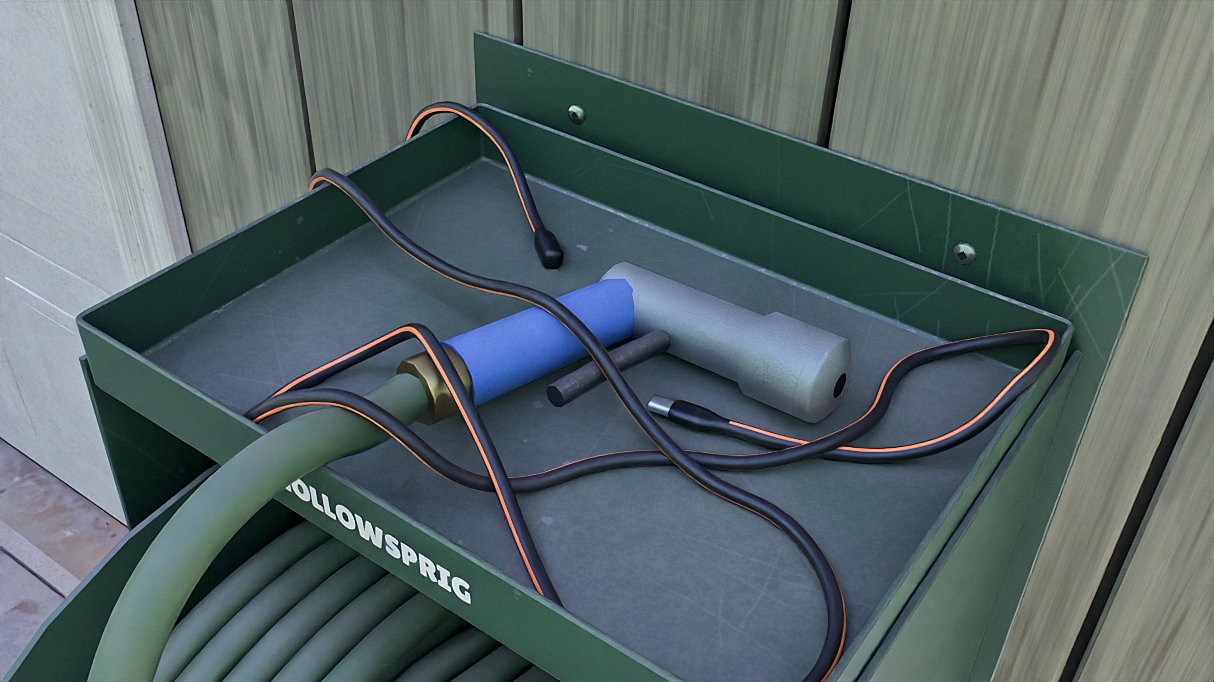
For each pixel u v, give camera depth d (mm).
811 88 591
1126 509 604
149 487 605
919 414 545
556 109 695
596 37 657
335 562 616
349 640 575
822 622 447
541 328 530
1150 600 621
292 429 437
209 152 954
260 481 419
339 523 467
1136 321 549
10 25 1324
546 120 705
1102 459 596
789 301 615
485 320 594
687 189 641
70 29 948
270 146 899
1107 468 597
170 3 884
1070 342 569
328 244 641
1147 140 506
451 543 424
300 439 435
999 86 533
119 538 1907
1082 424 587
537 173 705
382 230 597
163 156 985
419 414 497
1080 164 528
